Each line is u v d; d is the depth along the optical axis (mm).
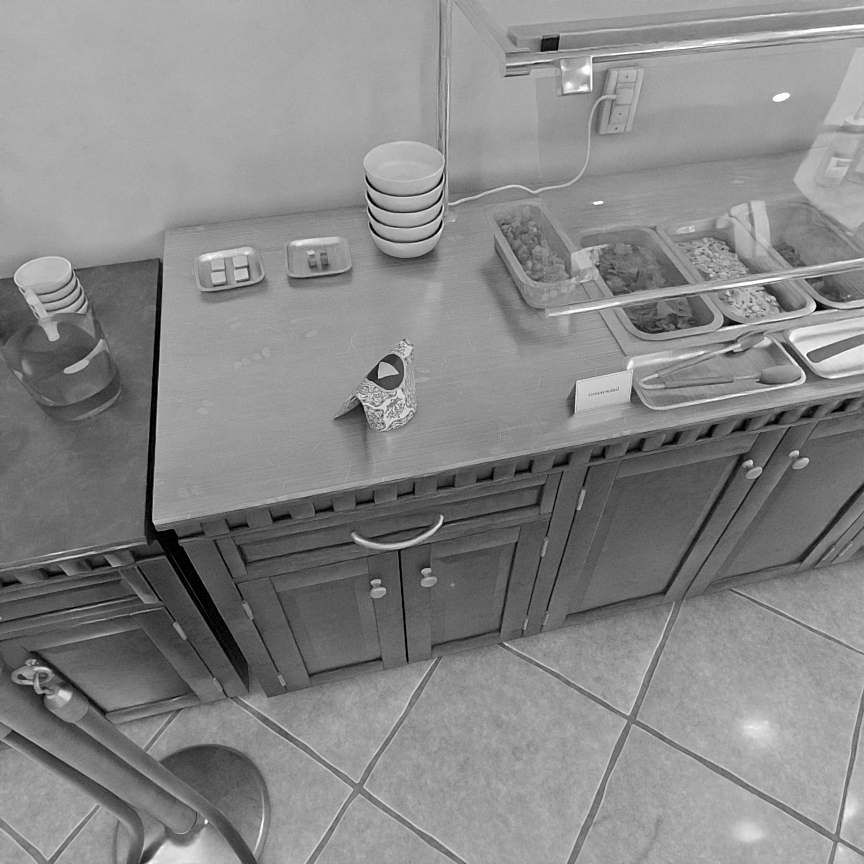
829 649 1634
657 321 1138
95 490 964
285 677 1407
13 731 841
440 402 998
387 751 1479
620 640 1648
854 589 1740
